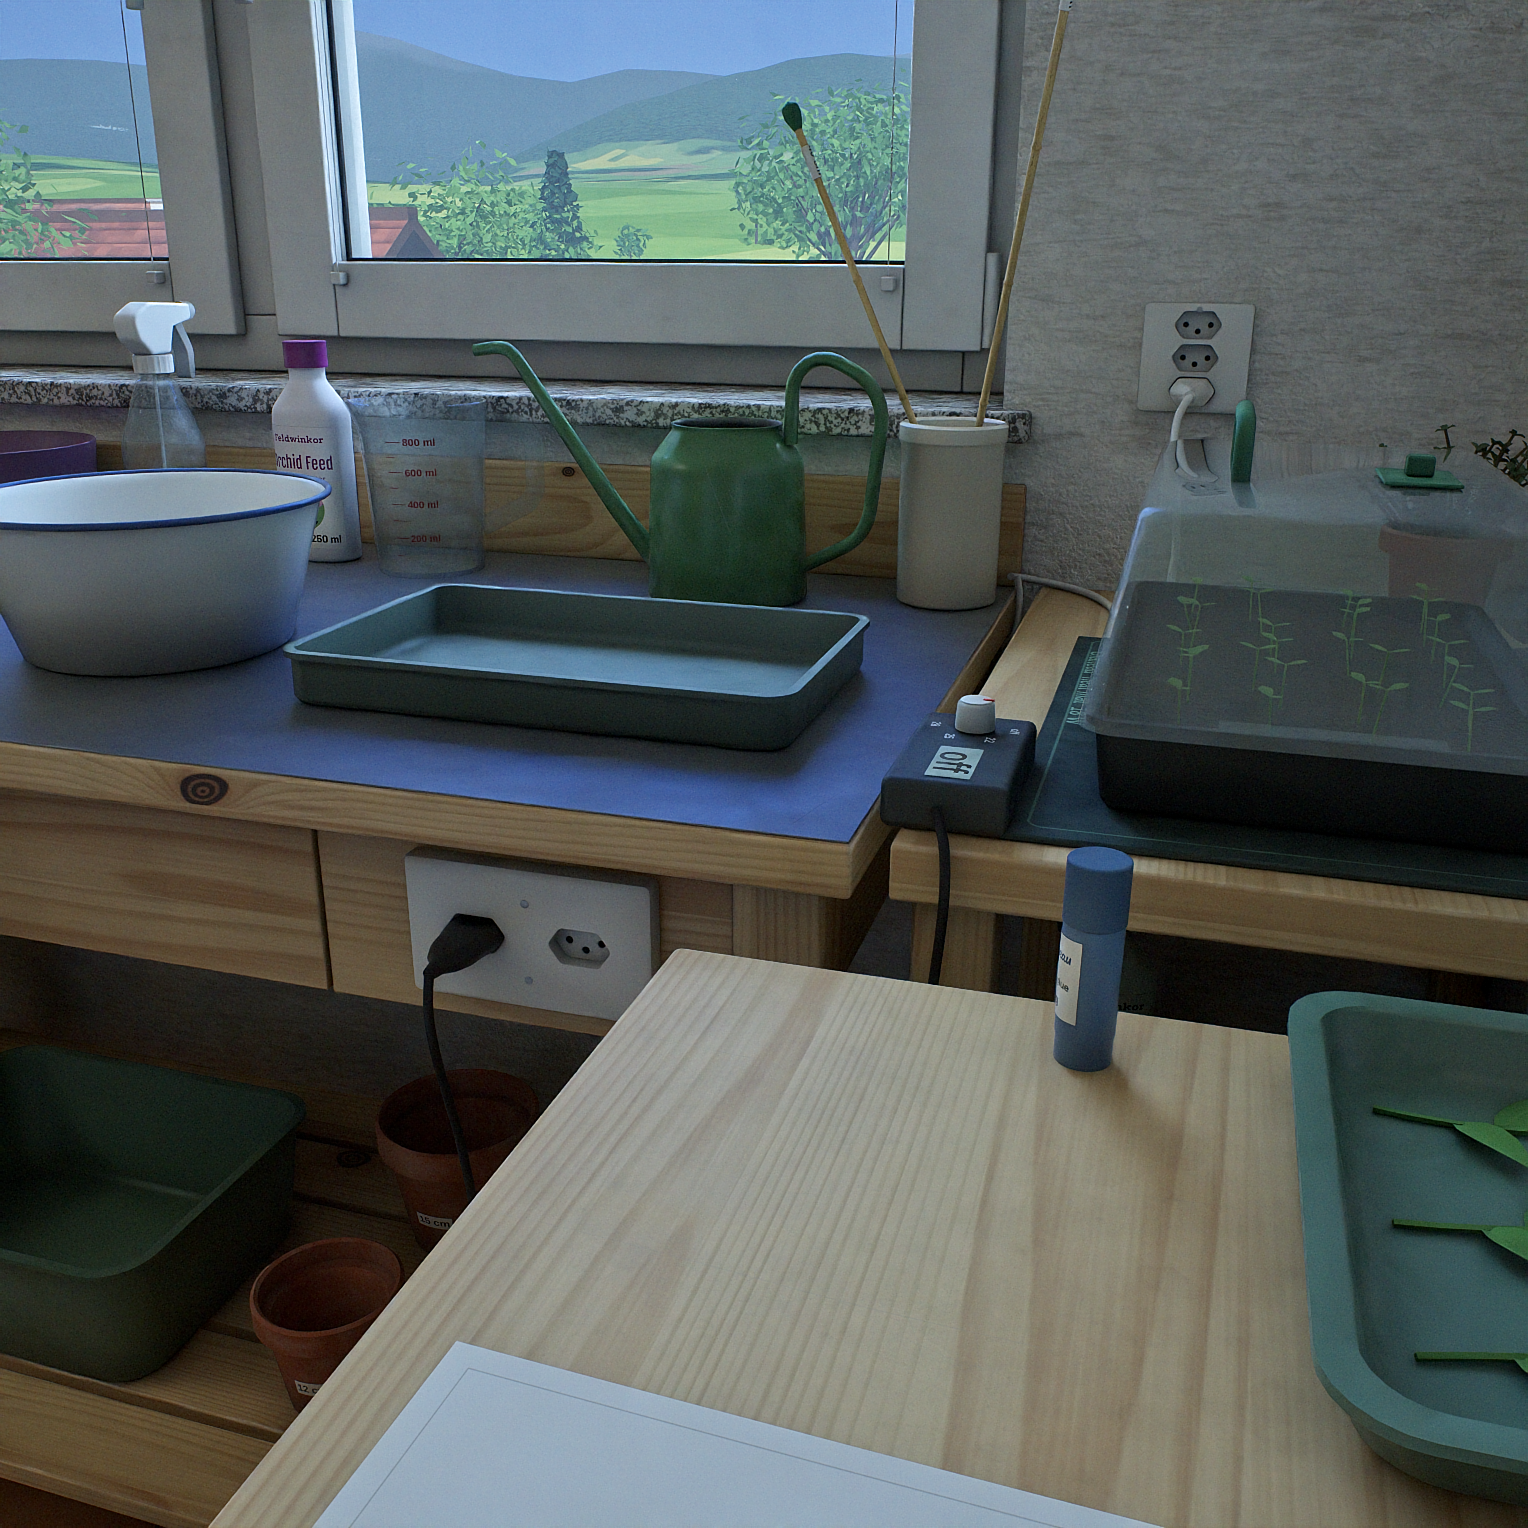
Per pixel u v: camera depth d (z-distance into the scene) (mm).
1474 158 1037
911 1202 483
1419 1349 410
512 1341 420
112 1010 1714
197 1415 1158
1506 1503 365
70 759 800
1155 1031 592
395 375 1486
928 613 1121
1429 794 654
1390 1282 437
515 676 822
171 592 909
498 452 1336
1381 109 1044
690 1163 504
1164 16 1065
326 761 782
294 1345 1094
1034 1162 505
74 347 1591
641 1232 467
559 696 822
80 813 856
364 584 1207
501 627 1042
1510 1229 455
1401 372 1096
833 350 1350
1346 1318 387
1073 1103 541
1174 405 1140
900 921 1370
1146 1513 363
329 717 857
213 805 781
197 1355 1213
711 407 1230
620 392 1308
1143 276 1127
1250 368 1126
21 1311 1170
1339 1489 370
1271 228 1090
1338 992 562
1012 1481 372
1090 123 1103
